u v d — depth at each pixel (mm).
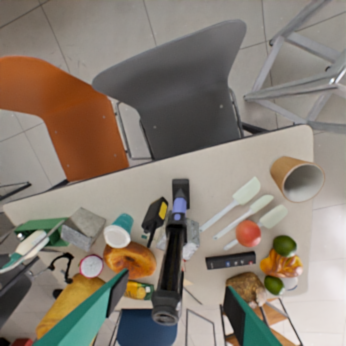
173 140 759
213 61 445
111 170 844
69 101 681
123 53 1020
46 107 681
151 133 756
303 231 523
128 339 867
